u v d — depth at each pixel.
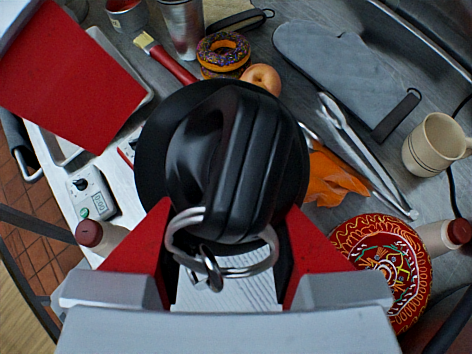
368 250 0.353
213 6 0.594
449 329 0.206
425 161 0.418
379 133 0.476
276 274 0.098
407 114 0.480
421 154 0.418
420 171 0.442
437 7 0.415
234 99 0.063
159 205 0.097
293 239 0.086
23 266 1.295
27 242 1.343
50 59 0.058
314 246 0.084
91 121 0.074
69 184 0.462
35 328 0.417
